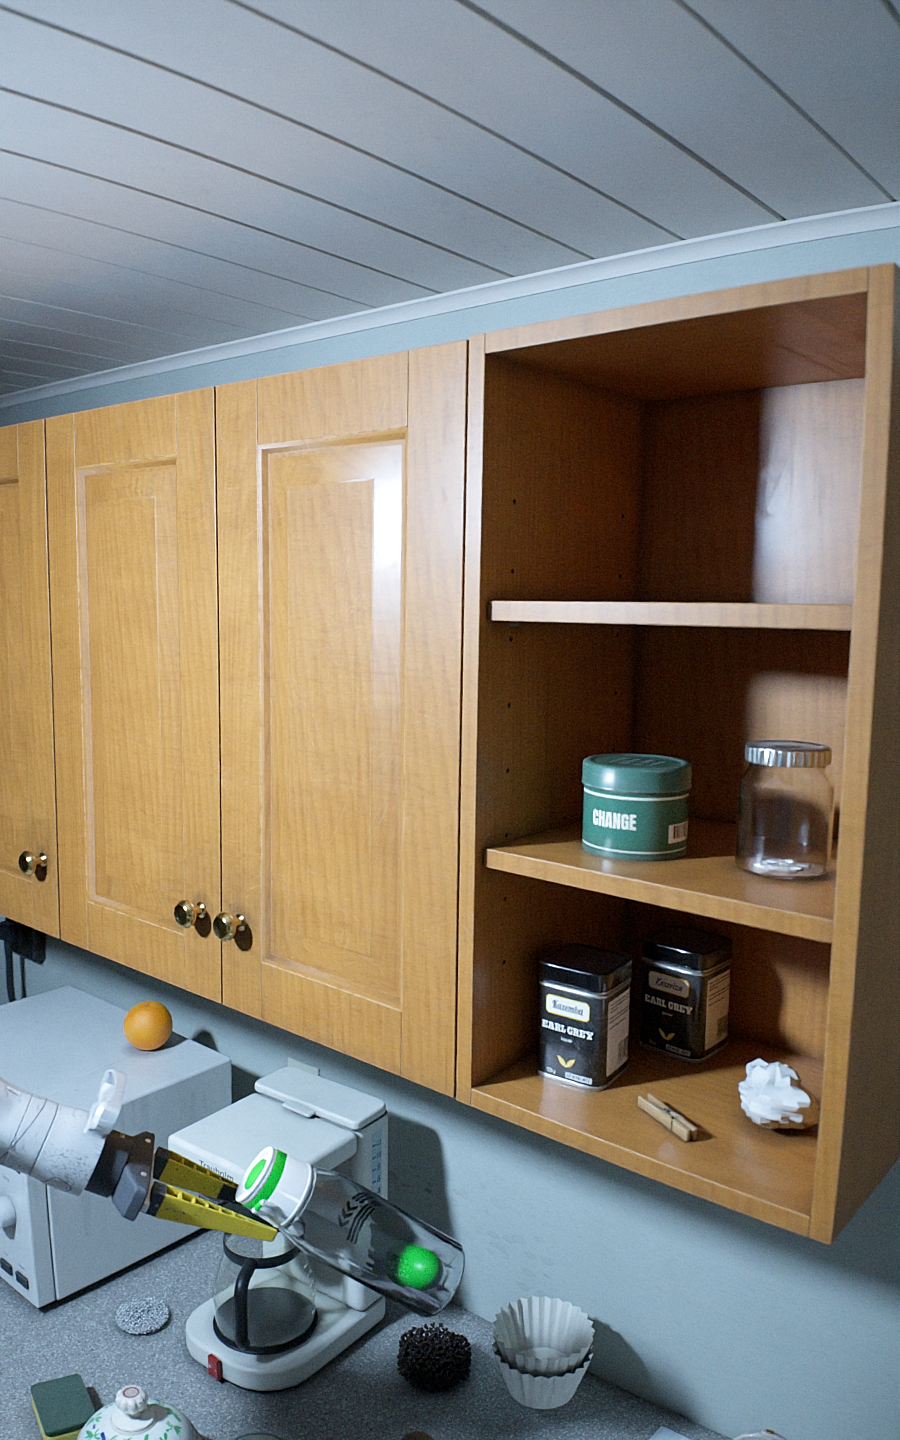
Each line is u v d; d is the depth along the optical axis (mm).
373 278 1274
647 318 828
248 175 957
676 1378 1266
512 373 964
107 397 1849
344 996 1118
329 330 1482
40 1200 1411
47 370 1818
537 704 1044
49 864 1485
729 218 1049
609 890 908
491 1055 1036
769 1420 1186
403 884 1048
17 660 1505
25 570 1460
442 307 1352
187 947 1291
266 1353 1315
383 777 1060
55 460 1388
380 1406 1280
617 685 1162
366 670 1058
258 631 1157
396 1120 1538
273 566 1144
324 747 1107
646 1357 1292
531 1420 1257
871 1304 1100
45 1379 1293
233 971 1236
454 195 1006
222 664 1202
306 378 1076
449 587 978
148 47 711
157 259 1206
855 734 752
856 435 1012
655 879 893
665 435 1140
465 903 998
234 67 747
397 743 1048
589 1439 1223
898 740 796
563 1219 1358
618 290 1197
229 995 1245
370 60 738
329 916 1124
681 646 1148
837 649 1041
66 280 1285
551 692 1062
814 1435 1150
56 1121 977
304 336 1515
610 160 914
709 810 1143
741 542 1095
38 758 1480
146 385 1774
